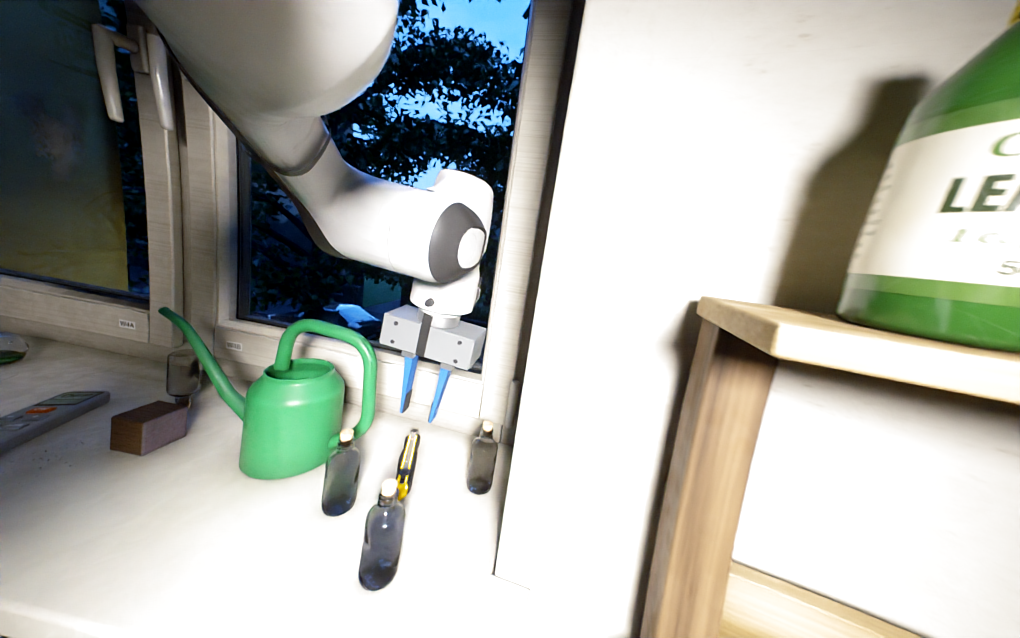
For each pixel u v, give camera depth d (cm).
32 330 87.0
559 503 38.1
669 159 31.5
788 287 30.8
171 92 70.4
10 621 35.4
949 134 20.0
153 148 71.3
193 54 17.2
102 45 63.9
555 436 37.2
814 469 32.2
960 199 19.4
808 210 29.8
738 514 28.5
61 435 55.9
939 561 31.2
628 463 35.8
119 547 40.2
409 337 47.3
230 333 73.4
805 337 18.1
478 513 48.3
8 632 35.6
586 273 34.4
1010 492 29.7
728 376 27.3
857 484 31.6
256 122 22.9
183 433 56.7
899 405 30.3
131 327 78.4
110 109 65.5
